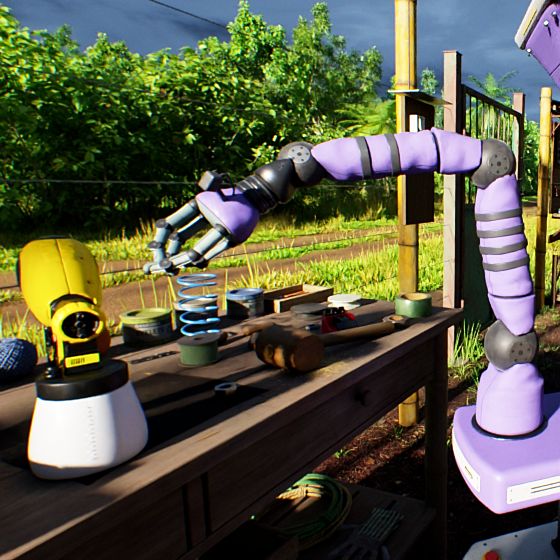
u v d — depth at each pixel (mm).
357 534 1248
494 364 981
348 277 6168
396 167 834
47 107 9115
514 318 944
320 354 918
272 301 1304
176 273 710
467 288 3365
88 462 568
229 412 741
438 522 1422
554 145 4421
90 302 631
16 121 8350
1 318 2522
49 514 509
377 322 1243
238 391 813
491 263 934
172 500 641
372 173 825
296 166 767
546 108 4281
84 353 591
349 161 798
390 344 1076
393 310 1365
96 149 8997
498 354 956
